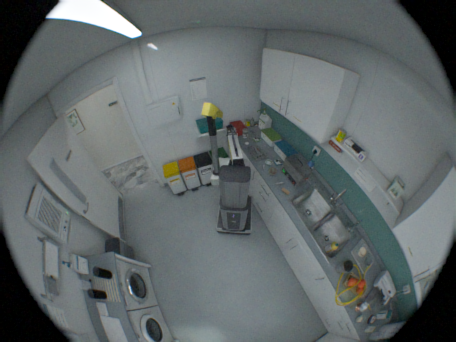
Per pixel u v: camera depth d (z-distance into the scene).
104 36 0.388
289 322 1.031
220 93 1.872
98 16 0.115
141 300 0.942
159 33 1.006
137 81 1.293
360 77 0.689
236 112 2.198
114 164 3.033
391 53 0.278
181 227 2.101
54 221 0.584
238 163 1.268
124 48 0.938
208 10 0.537
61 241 0.599
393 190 0.578
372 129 0.771
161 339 0.652
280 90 1.302
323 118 0.958
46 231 0.435
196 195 2.512
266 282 1.513
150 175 2.836
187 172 2.258
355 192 1.083
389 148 0.652
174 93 1.615
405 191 0.531
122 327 0.437
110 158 2.882
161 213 2.256
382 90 0.552
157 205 2.359
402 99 0.408
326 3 0.204
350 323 0.418
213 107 0.844
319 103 0.939
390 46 0.209
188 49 1.286
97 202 1.485
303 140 1.650
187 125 2.019
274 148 1.899
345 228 1.111
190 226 2.118
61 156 0.895
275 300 1.312
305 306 1.164
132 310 0.750
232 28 1.246
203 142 2.353
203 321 1.122
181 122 1.945
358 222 0.969
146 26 0.591
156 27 0.720
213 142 1.054
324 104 0.897
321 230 1.297
